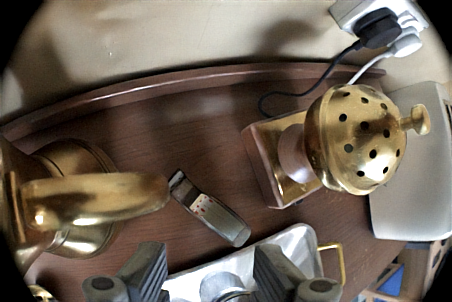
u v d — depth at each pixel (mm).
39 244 65
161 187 84
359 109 133
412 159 232
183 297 223
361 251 324
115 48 167
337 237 308
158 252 88
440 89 186
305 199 297
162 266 90
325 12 185
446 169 175
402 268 981
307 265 281
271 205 258
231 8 163
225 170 267
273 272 74
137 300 56
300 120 260
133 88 212
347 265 310
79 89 205
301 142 229
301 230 280
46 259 174
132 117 241
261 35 222
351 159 138
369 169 133
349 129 135
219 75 247
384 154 126
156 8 136
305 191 247
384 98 132
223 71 247
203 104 271
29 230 53
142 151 240
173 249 233
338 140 143
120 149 232
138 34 161
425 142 207
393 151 125
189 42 203
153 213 233
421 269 1044
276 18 191
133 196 64
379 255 343
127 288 61
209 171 261
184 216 244
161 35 175
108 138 229
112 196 56
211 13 164
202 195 210
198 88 267
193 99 268
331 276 296
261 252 95
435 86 184
